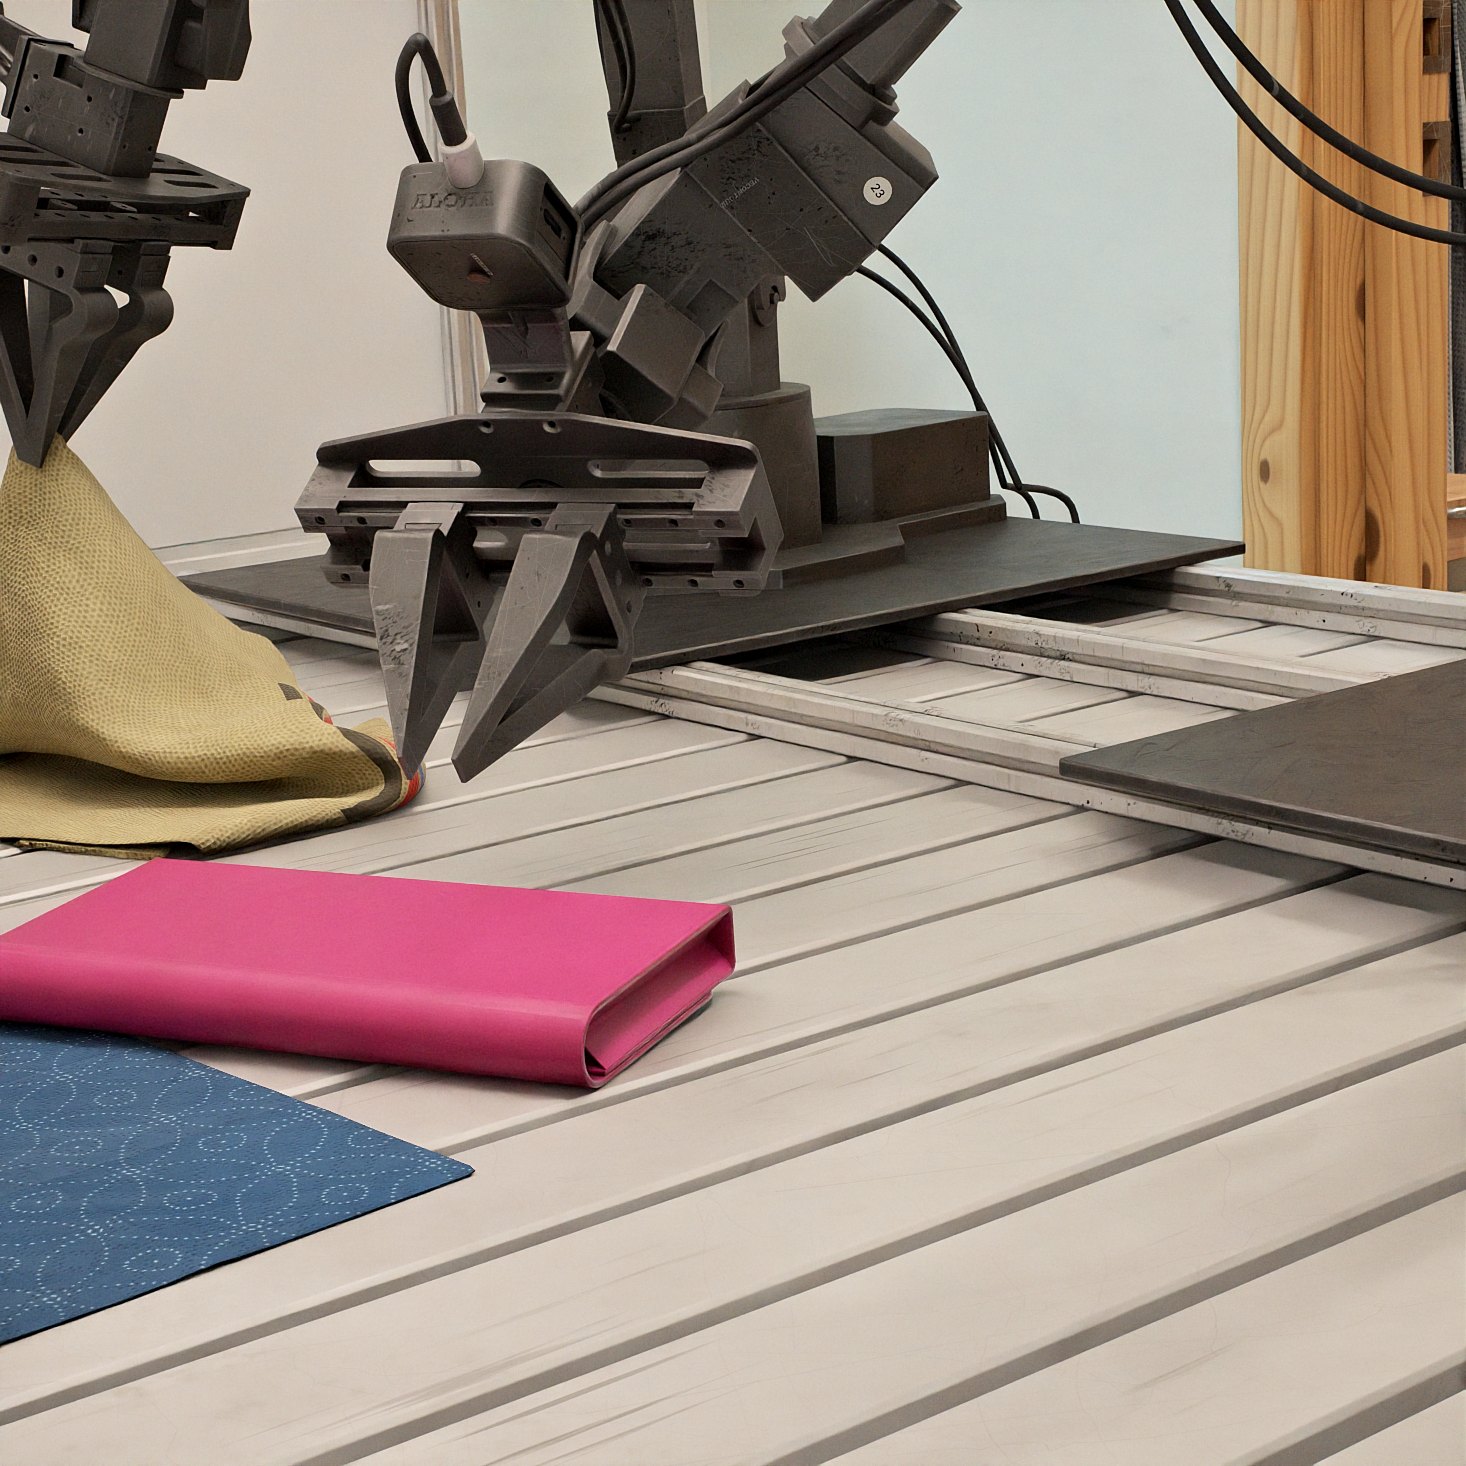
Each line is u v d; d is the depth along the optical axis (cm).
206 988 72.7
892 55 87.5
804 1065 70.0
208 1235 60.7
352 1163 64.6
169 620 103.3
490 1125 66.9
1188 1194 60.3
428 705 82.0
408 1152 65.1
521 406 84.8
